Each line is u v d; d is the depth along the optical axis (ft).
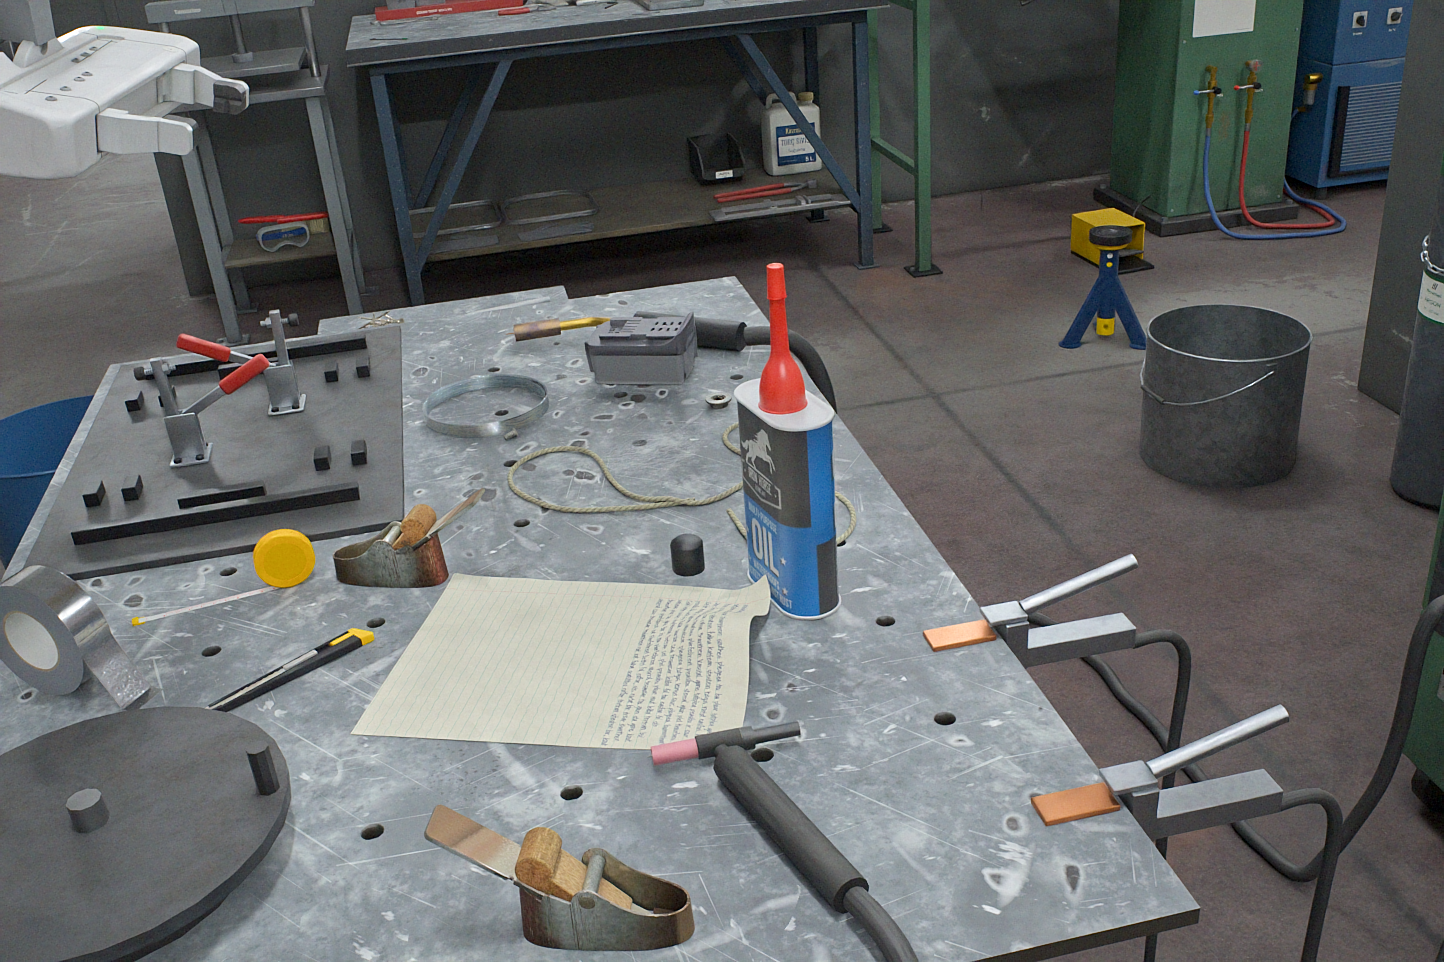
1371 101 15.168
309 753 3.142
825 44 15.776
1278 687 7.627
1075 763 2.920
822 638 3.414
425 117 15.165
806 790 2.905
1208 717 7.437
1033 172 17.034
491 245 13.844
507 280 15.112
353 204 15.407
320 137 13.204
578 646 3.457
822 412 3.330
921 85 13.436
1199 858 6.494
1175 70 14.191
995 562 9.045
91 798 2.738
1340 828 2.979
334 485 4.227
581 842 2.810
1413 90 9.804
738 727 3.112
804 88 15.948
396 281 15.374
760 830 2.805
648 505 4.085
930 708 3.128
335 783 3.038
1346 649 7.897
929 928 2.533
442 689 3.329
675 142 15.897
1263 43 14.233
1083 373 11.709
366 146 15.162
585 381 5.020
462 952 2.562
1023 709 3.100
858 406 11.430
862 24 13.474
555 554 3.889
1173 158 14.587
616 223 14.225
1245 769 7.036
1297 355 9.363
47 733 3.050
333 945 2.600
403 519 4.096
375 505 4.187
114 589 3.890
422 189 15.128
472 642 3.506
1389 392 10.635
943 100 16.375
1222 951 5.979
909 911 2.575
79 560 4.006
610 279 14.883
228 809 2.771
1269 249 14.241
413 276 13.599
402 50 12.498
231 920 2.678
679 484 4.224
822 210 16.237
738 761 2.881
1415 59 9.730
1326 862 3.025
